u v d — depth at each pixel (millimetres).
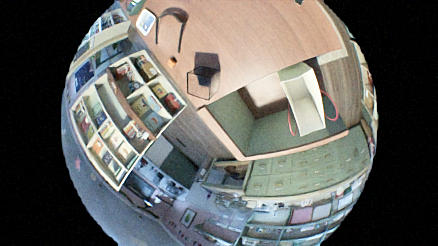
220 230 1444
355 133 577
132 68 1131
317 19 85
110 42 830
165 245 851
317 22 95
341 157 673
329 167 775
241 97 735
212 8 197
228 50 286
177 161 3140
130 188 2071
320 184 734
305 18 113
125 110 1141
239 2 162
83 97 500
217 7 192
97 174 1279
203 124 2026
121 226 487
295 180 1068
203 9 205
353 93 511
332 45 113
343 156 650
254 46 251
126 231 464
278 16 156
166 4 191
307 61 399
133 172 2375
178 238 1460
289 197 923
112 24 521
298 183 1001
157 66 1471
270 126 642
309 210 744
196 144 2596
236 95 693
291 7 109
